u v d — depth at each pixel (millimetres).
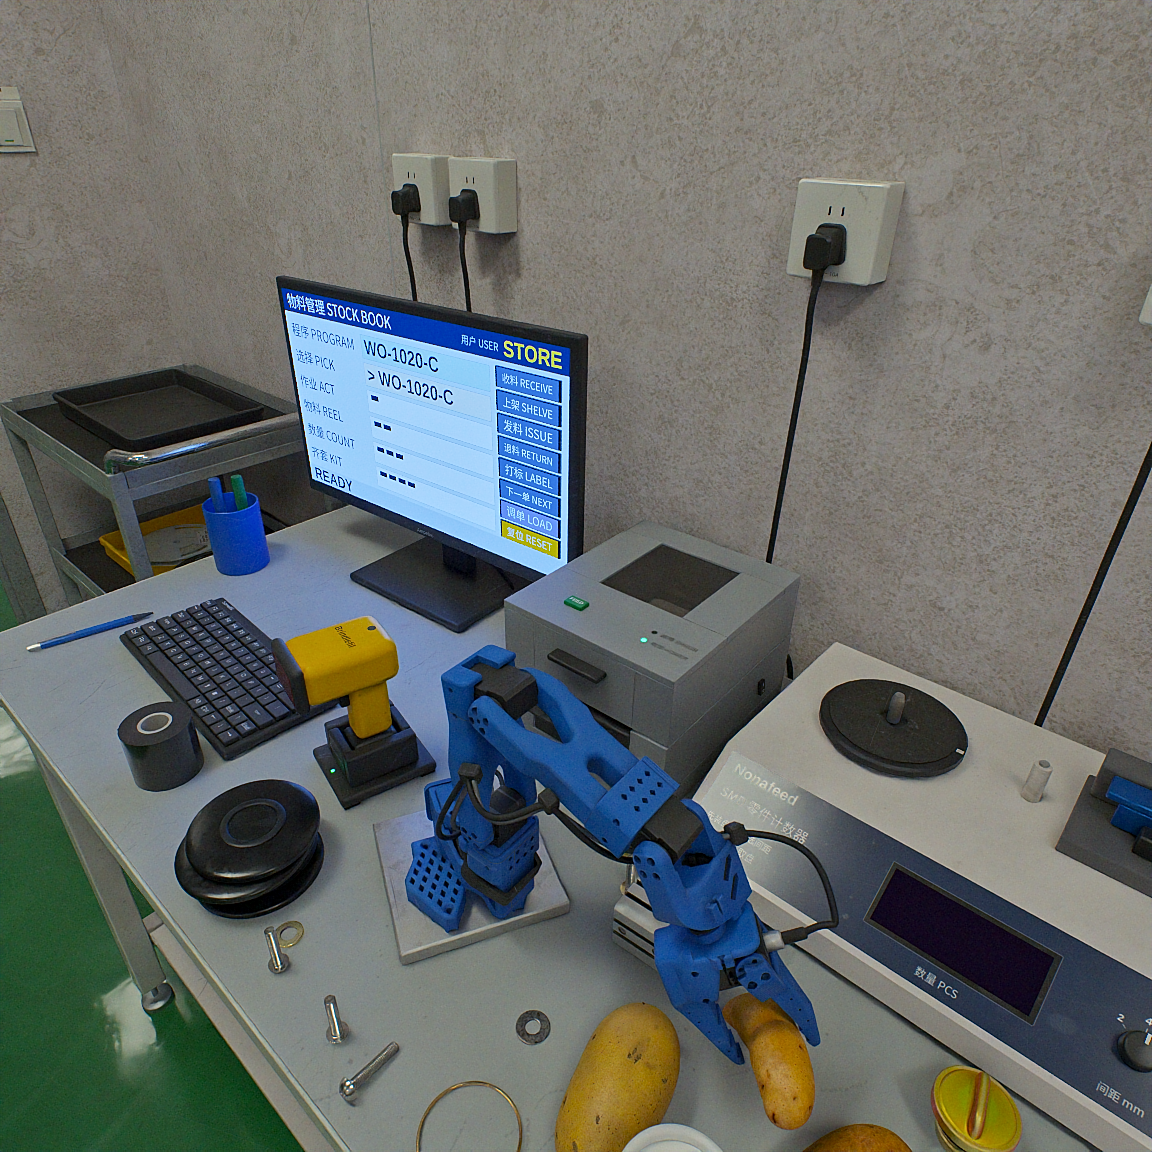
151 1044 1300
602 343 1016
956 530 798
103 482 1268
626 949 633
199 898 632
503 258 1077
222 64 1347
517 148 992
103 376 1789
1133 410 661
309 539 1241
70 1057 1281
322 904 669
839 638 940
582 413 823
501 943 640
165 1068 1268
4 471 1709
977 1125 484
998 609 799
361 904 670
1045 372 694
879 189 691
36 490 1638
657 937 495
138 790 779
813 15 713
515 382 852
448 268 1158
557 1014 590
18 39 1482
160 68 1484
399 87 1089
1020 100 635
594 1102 493
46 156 1574
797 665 996
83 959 1429
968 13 637
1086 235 639
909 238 728
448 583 1103
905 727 710
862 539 872
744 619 748
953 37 650
